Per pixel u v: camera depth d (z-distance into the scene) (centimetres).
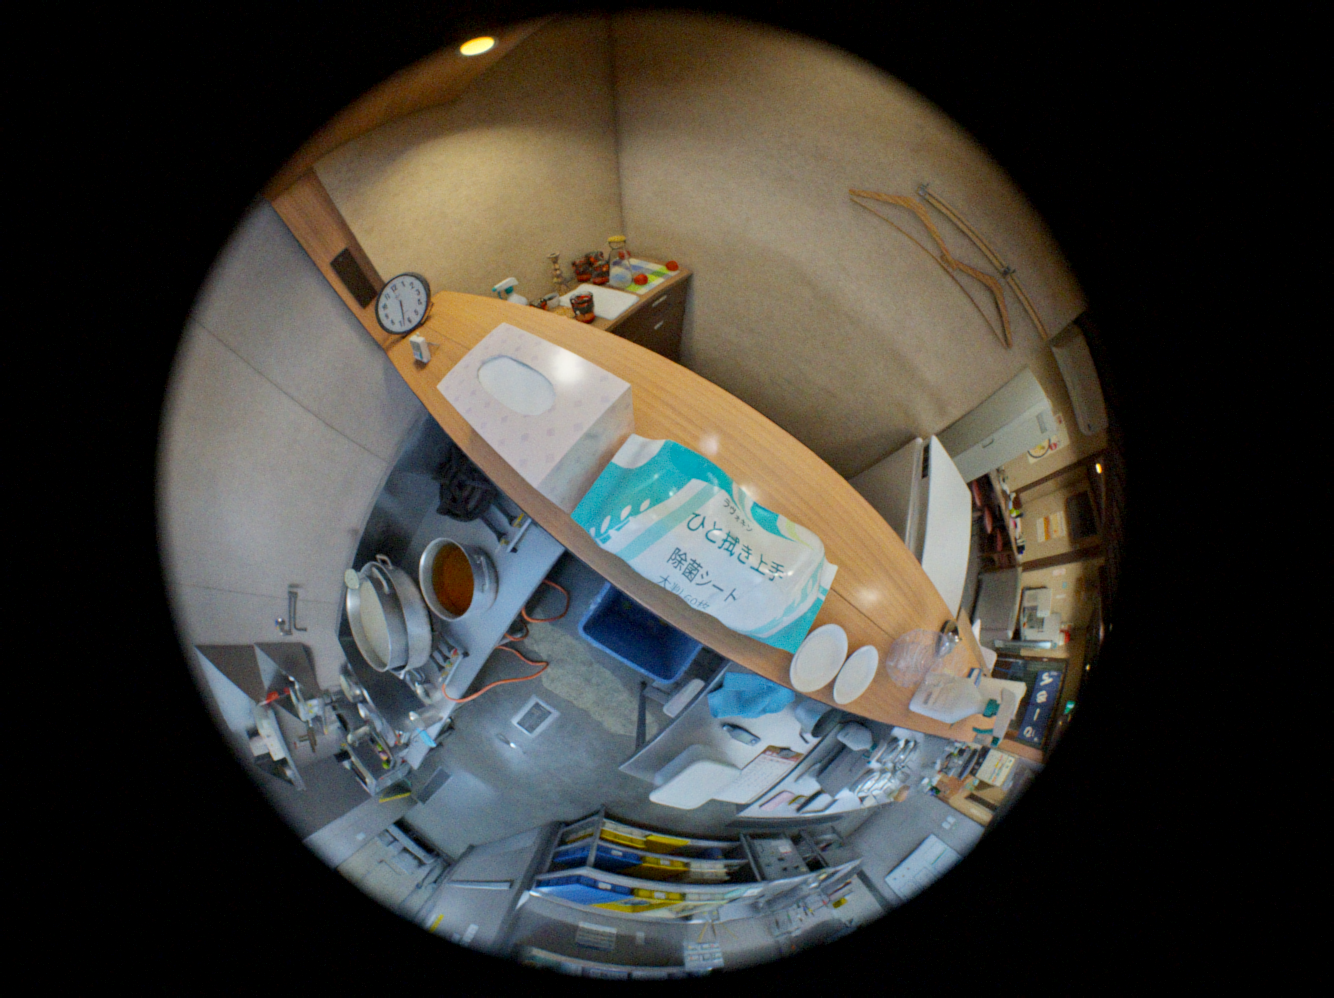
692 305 121.9
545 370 23.1
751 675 58.5
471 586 84.2
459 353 38.0
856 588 25.7
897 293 39.2
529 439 21.1
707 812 82.7
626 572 27.5
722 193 48.7
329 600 50.0
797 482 29.8
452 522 104.5
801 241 52.1
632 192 63.3
